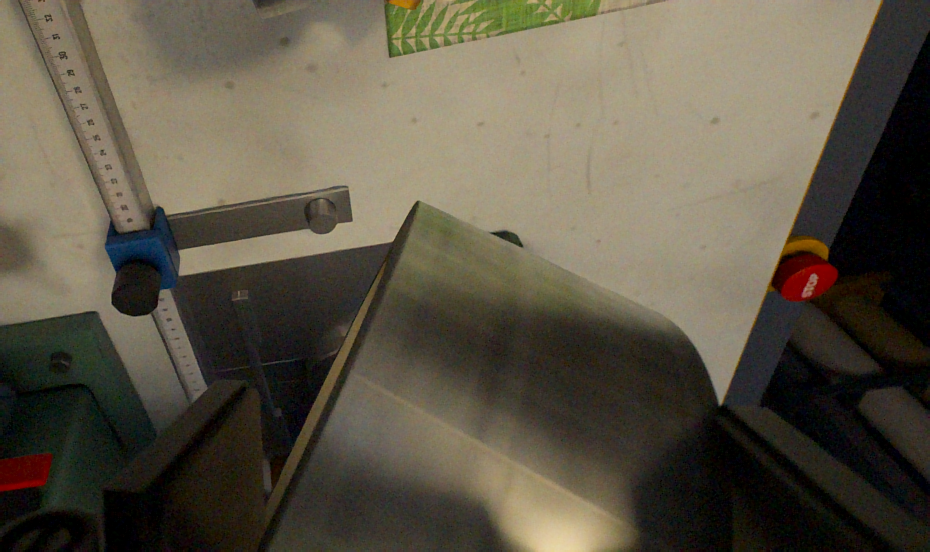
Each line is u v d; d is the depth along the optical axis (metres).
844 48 0.337
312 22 0.316
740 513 0.076
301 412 0.503
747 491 0.074
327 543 0.072
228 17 0.313
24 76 0.326
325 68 0.331
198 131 0.350
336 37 0.321
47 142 0.350
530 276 0.099
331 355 0.444
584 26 0.324
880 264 1.675
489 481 0.073
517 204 0.390
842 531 0.057
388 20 0.316
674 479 0.075
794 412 1.485
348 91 0.340
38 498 0.363
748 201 0.397
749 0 0.319
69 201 0.374
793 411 1.483
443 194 0.383
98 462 0.431
